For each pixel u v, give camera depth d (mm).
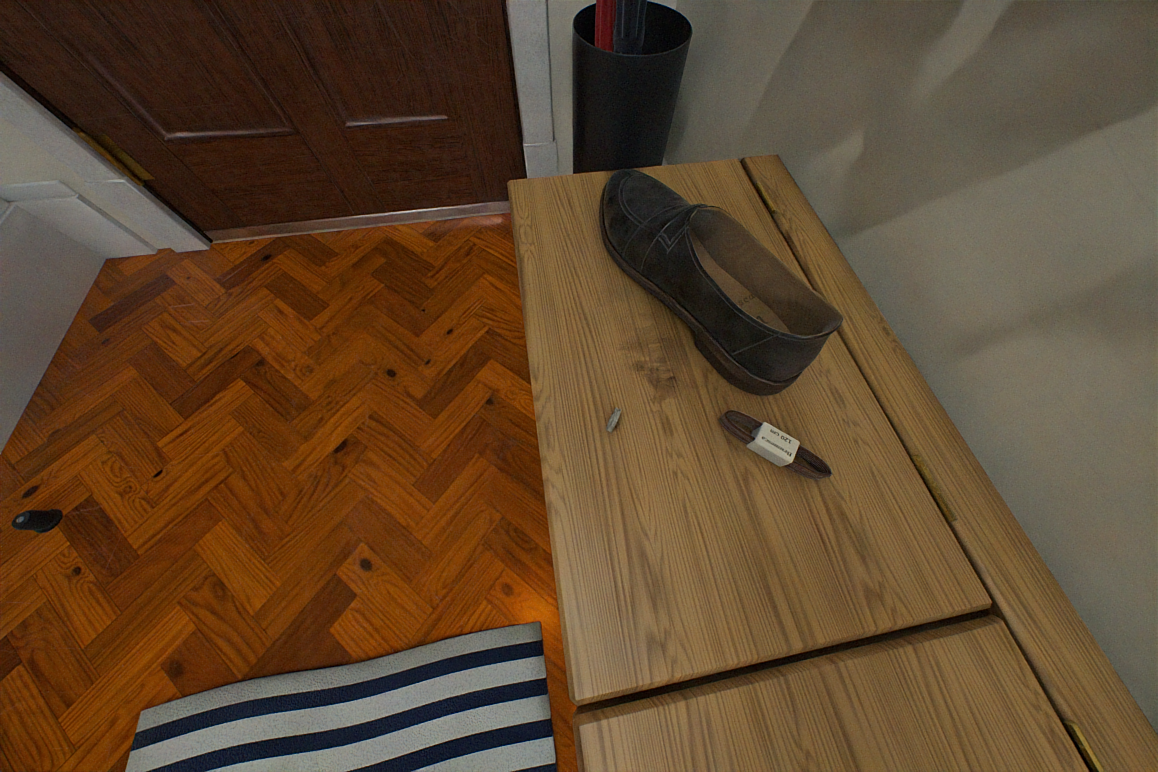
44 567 643
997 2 256
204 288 923
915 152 323
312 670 584
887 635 246
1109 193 219
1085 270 233
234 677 581
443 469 734
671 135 817
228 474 721
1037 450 270
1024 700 223
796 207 419
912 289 342
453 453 749
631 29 522
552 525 263
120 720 555
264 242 997
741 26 528
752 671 231
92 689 571
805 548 259
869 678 226
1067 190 236
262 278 941
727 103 590
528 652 594
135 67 659
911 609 243
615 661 228
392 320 891
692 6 652
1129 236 214
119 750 541
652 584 247
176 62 662
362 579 645
